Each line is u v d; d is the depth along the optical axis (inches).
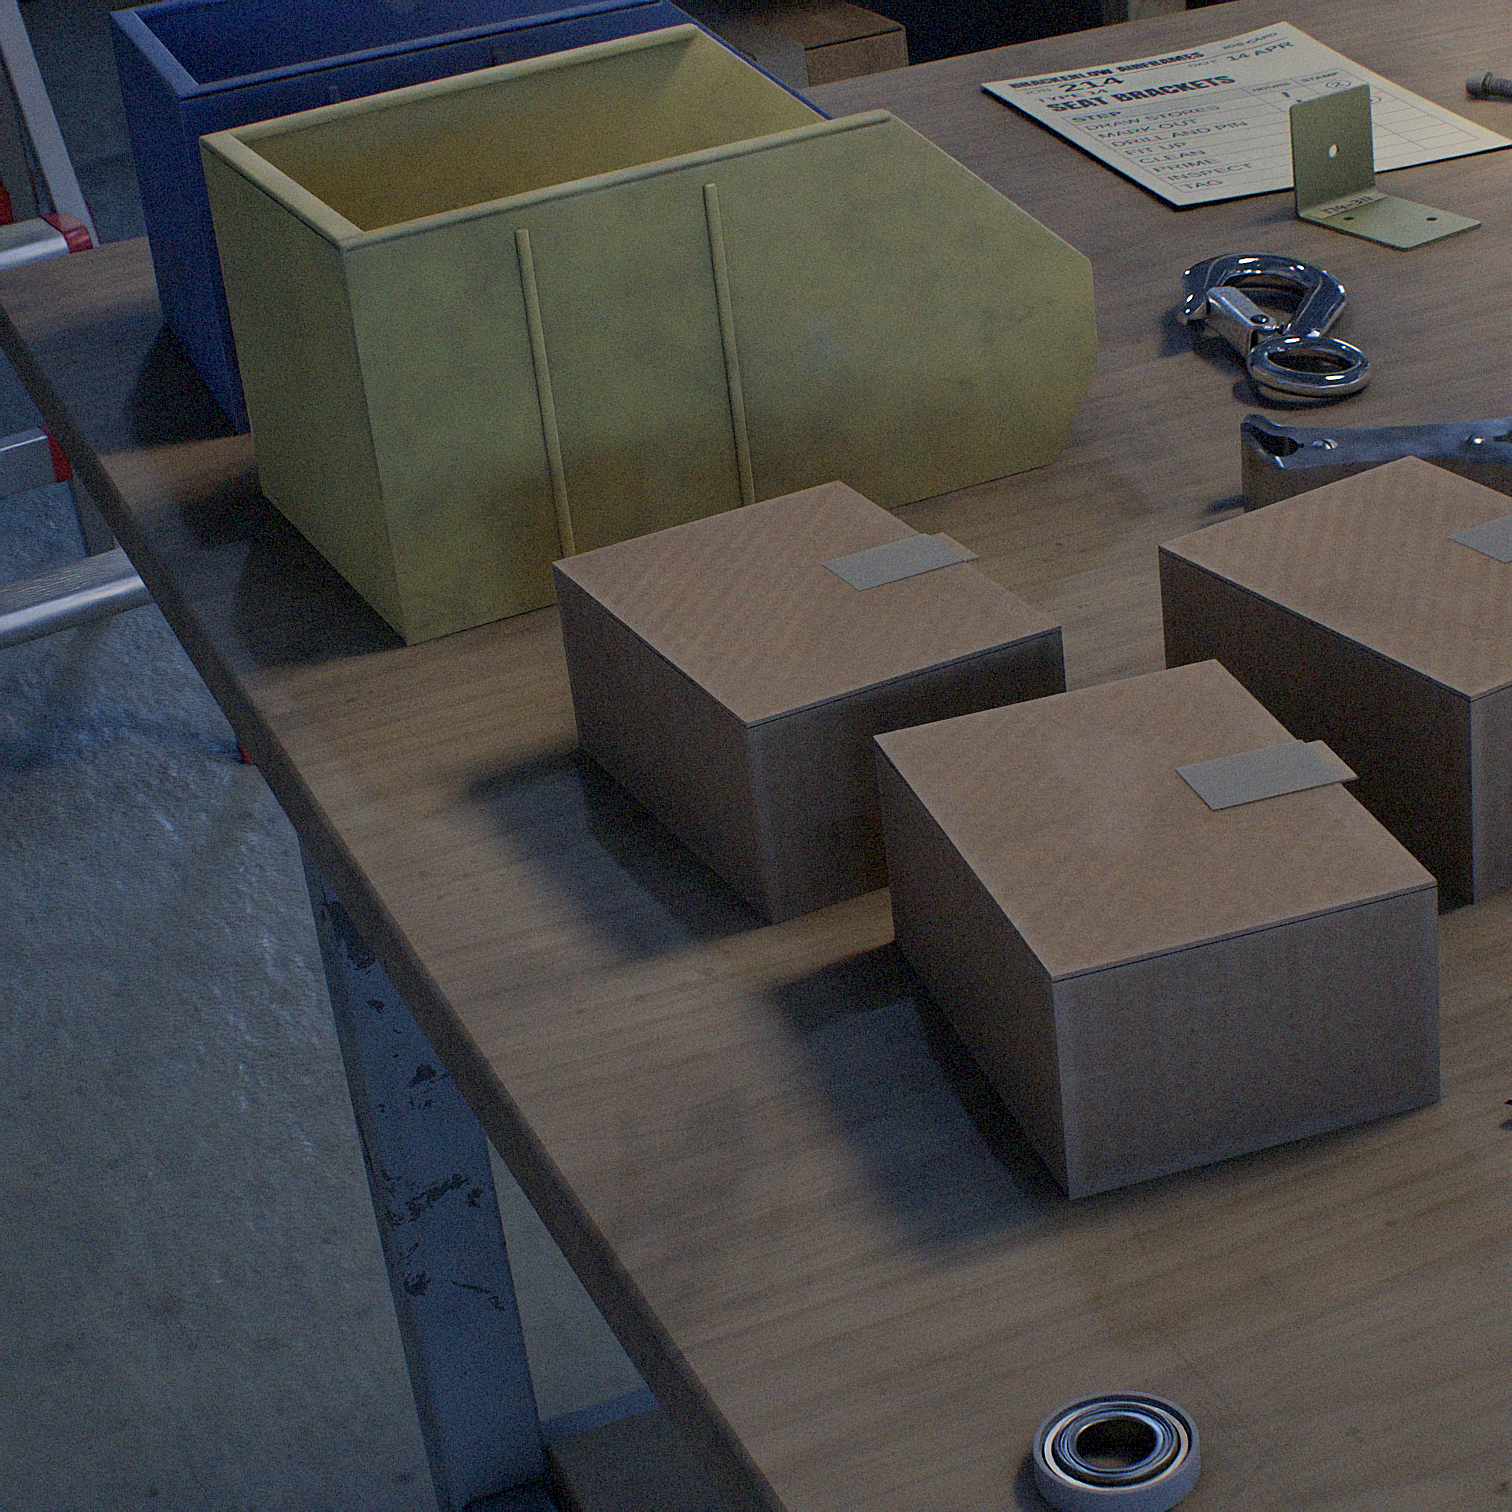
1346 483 34.49
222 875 107.31
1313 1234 26.52
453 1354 61.36
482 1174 60.04
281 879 106.62
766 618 33.02
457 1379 61.62
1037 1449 24.07
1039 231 40.13
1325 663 31.69
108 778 114.69
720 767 32.01
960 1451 24.60
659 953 31.75
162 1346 84.45
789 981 31.02
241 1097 94.99
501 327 37.68
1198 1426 24.53
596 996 31.16
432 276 37.09
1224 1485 23.88
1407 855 27.44
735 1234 27.47
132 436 46.22
